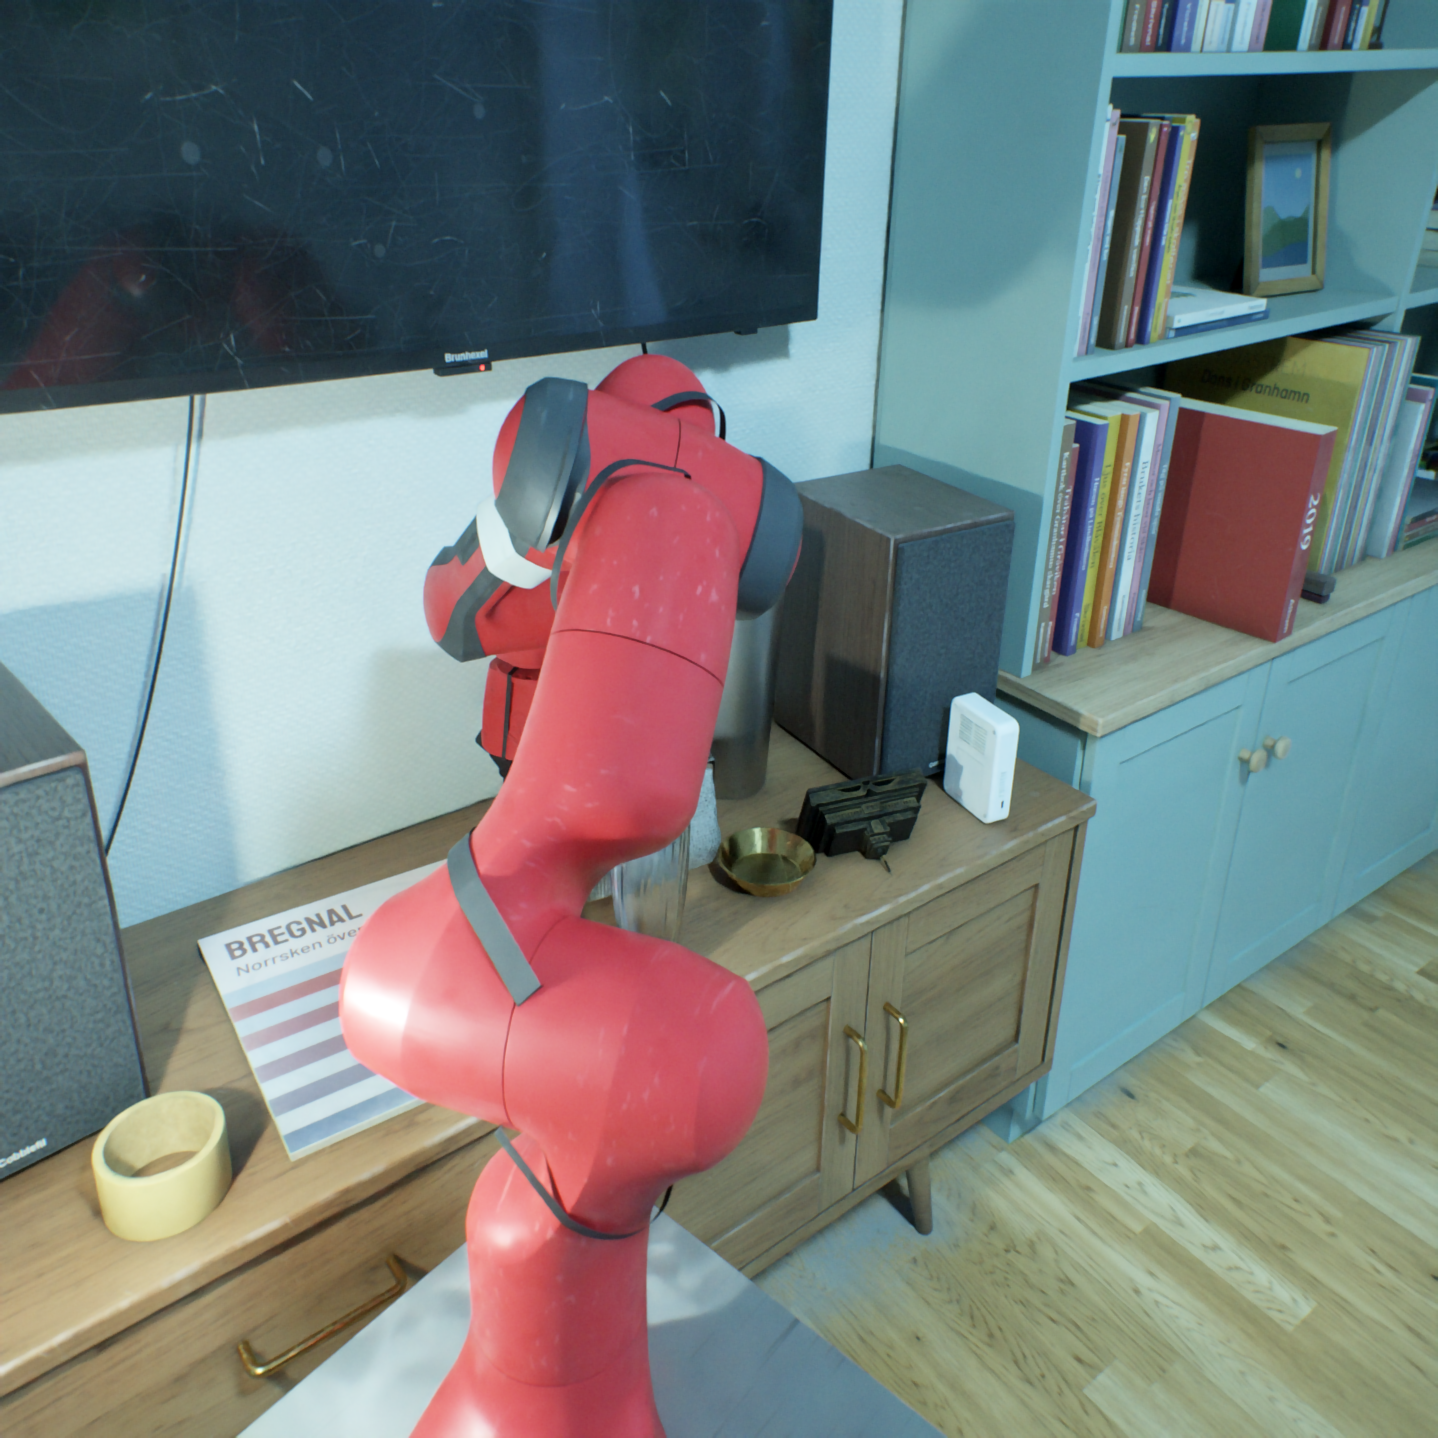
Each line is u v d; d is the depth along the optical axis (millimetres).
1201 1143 1877
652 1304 962
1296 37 1590
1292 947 2302
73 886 938
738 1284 979
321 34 1083
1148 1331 1600
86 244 1024
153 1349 930
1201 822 1825
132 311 1058
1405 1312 1645
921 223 1595
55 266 1016
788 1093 1340
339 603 1335
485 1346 753
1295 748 1941
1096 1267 1679
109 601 1193
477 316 1246
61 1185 983
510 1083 659
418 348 1219
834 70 1522
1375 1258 1714
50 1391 889
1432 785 2354
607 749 684
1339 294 1938
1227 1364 1567
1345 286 1981
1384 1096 1979
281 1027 1127
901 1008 1426
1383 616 1965
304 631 1321
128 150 1022
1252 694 1780
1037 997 1603
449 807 1506
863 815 1387
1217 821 1848
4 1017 934
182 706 1267
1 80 962
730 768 1484
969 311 1563
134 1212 926
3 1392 858
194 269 1077
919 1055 1482
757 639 1418
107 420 1144
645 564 708
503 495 804
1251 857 1970
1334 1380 1557
